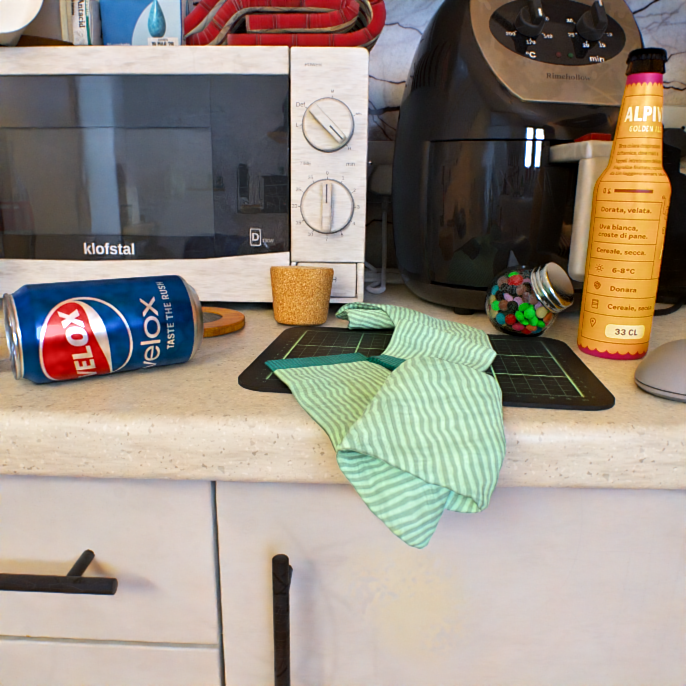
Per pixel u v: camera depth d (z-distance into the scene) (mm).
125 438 335
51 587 360
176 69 549
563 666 412
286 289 536
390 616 403
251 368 416
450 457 276
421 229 609
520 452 333
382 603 401
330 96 554
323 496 382
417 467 271
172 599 404
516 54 545
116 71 550
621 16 575
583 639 406
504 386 385
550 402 357
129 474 341
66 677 423
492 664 412
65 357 366
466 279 589
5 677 424
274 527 388
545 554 389
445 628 404
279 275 537
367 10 594
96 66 549
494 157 544
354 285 599
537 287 487
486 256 571
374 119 873
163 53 545
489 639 407
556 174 541
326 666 415
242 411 346
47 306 360
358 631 407
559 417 343
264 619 406
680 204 726
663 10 827
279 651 369
